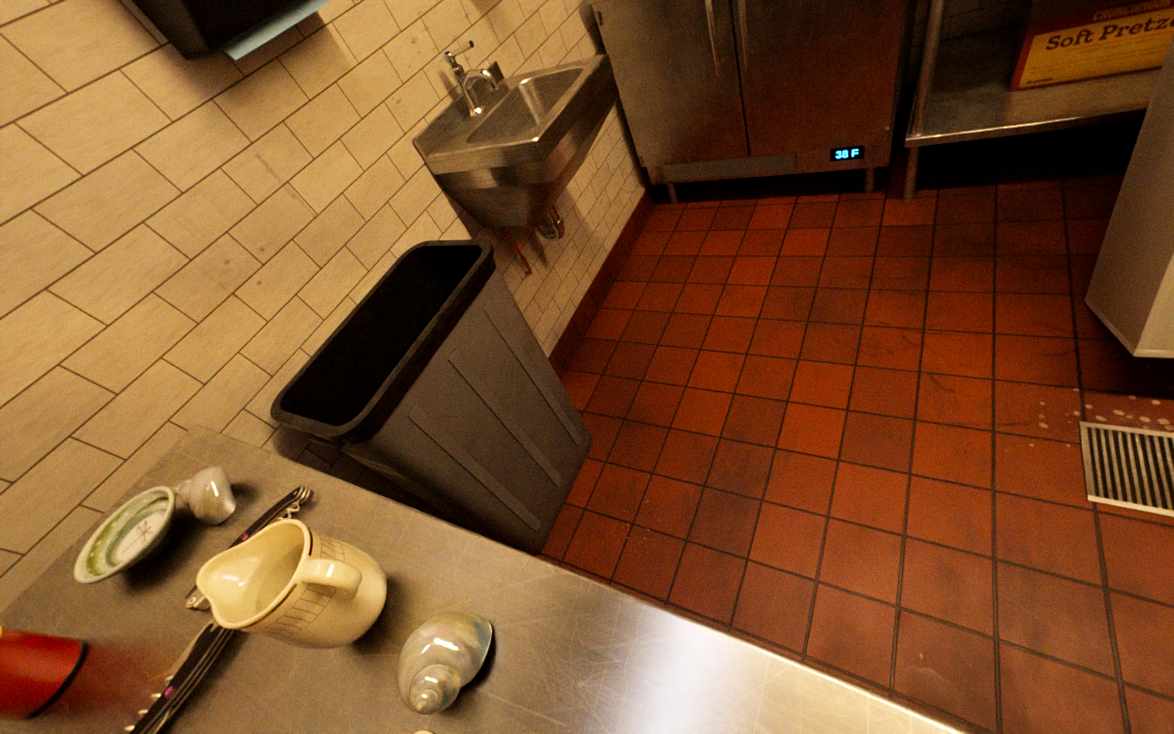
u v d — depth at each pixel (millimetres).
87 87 734
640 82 1794
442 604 354
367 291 1134
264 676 368
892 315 1498
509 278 1543
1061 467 1106
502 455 1184
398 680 297
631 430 1564
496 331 1103
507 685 304
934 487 1164
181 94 819
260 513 482
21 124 689
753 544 1222
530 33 1493
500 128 1288
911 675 973
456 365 1008
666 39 1643
